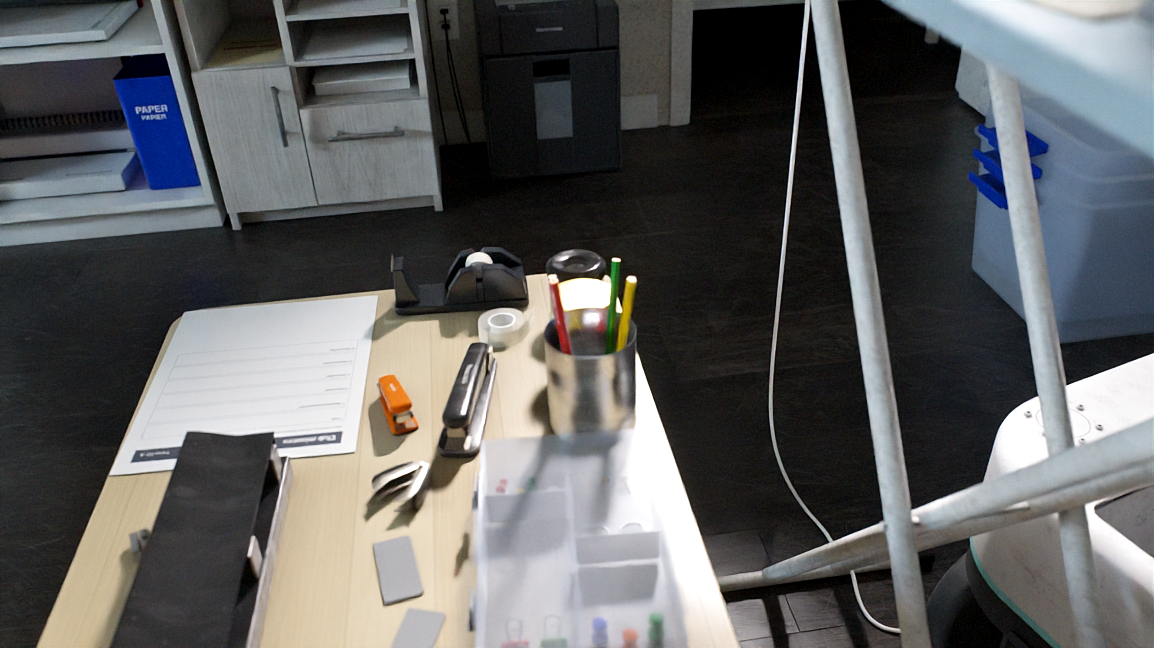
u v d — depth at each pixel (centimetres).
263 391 93.8
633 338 84.9
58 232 223.2
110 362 180.2
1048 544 88.7
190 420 90.2
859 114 277.7
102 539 77.4
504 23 222.3
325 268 208.9
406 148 219.7
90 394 171.6
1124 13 36.5
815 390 165.6
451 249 214.5
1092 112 32.3
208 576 66.3
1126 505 90.0
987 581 98.3
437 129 264.3
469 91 261.7
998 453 95.6
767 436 155.5
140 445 87.2
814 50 331.4
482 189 241.5
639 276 201.4
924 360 172.1
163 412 91.4
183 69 206.5
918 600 75.8
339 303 107.6
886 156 251.0
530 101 233.3
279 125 208.1
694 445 154.1
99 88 243.8
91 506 146.5
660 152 258.4
